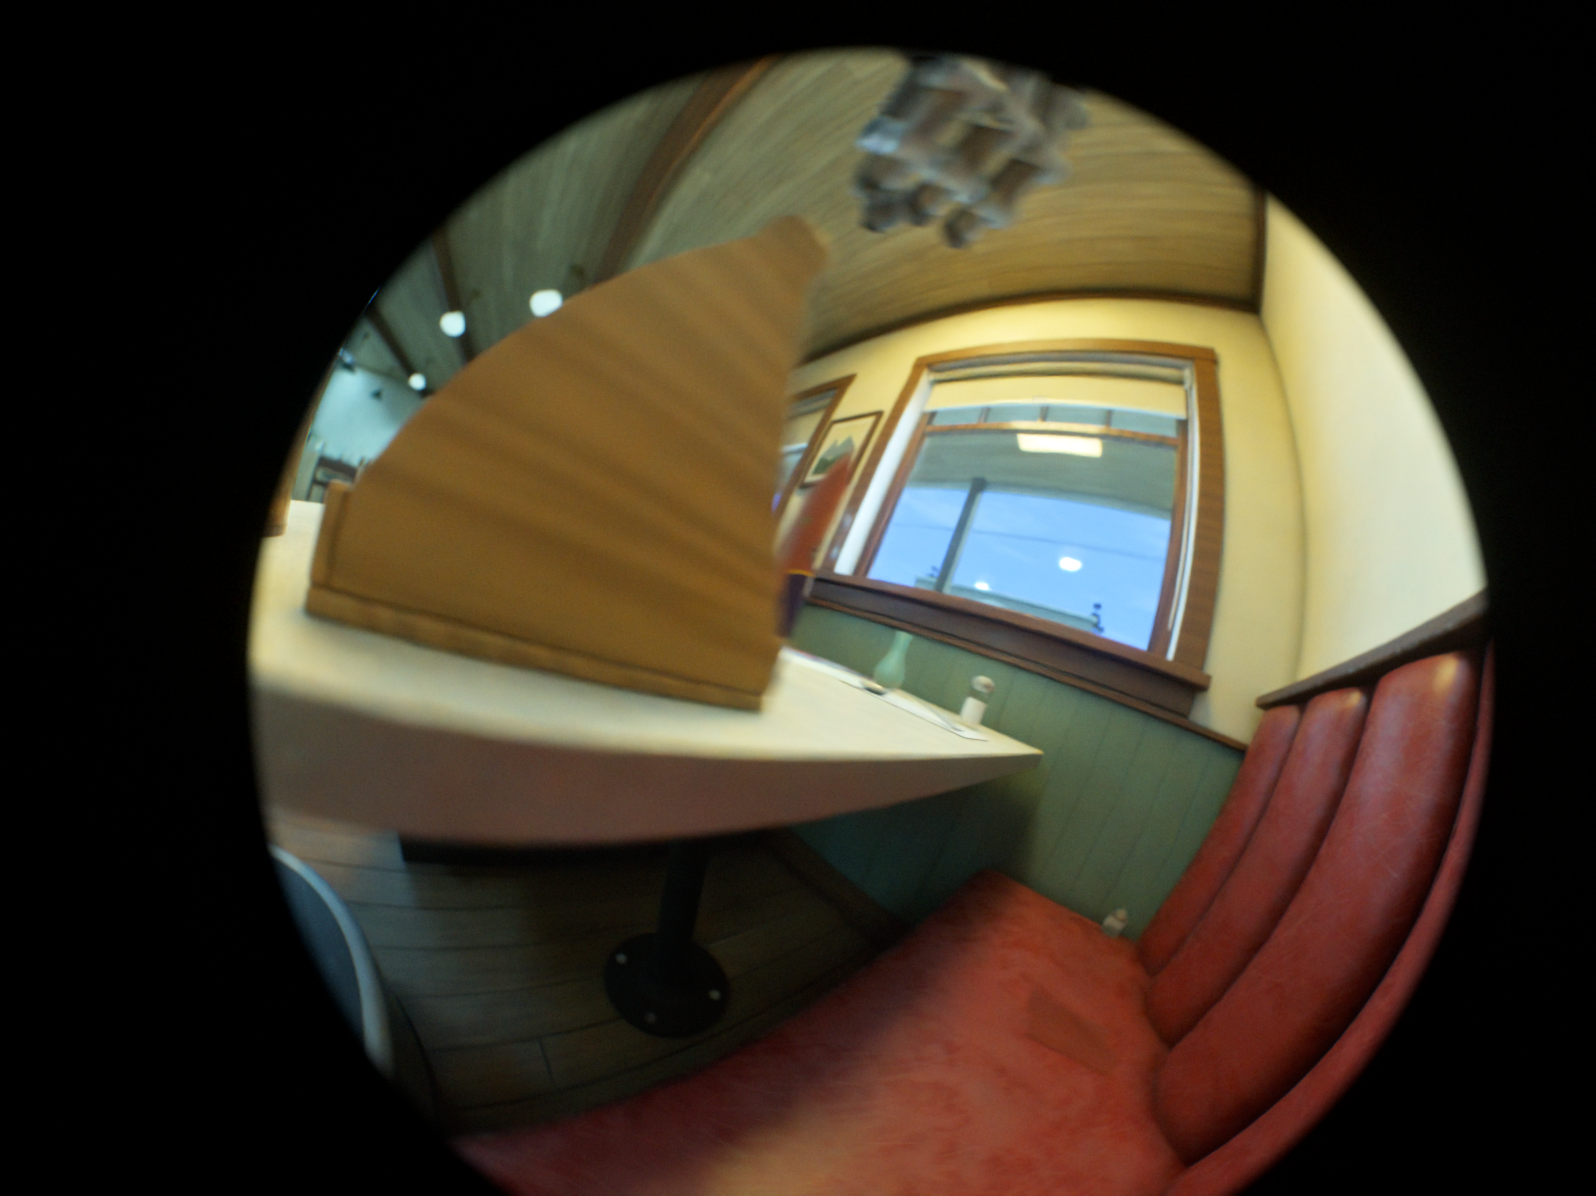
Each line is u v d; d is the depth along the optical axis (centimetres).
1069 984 36.7
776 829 124.6
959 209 8.3
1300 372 29.1
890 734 23.1
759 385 9.7
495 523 5.5
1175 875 55.6
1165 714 64.1
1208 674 56.6
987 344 108.5
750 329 8.4
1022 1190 8.2
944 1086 19.4
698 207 70.3
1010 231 69.4
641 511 8.7
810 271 8.4
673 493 9.2
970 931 47.4
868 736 19.7
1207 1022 17.4
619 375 6.3
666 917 48.3
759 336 8.7
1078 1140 12.2
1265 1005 11.8
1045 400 98.0
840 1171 10.1
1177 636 65.0
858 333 163.2
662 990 47.8
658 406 7.7
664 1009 45.4
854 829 106.8
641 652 10.2
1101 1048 24.0
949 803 91.6
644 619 10.0
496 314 108.5
